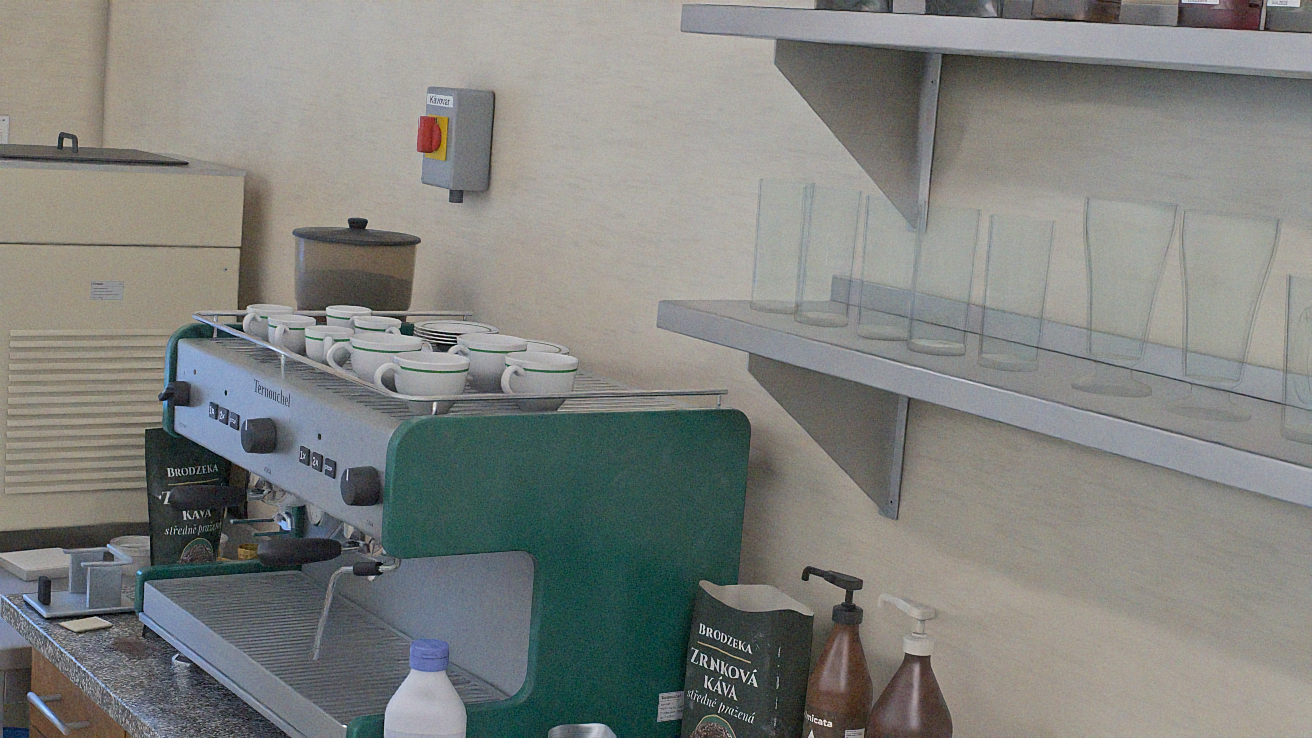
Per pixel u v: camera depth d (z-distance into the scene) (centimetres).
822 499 255.0
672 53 280.7
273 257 391.9
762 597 249.5
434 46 337.3
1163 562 209.3
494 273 321.9
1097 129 216.0
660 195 283.5
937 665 237.8
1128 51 178.3
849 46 230.0
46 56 461.2
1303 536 194.8
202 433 278.1
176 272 382.8
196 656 271.6
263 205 395.5
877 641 246.6
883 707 219.7
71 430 376.9
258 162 397.2
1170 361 207.4
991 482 230.0
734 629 241.3
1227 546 202.4
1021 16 224.2
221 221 385.8
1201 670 205.3
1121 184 213.3
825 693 228.6
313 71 376.0
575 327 302.3
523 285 314.5
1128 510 213.1
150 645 296.9
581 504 243.8
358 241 309.8
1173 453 174.7
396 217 349.3
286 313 281.0
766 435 264.3
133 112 453.7
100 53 467.6
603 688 249.8
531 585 246.5
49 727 313.4
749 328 224.3
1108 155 214.8
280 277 389.3
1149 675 211.0
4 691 327.5
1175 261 207.5
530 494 239.8
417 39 342.2
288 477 254.9
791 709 241.1
